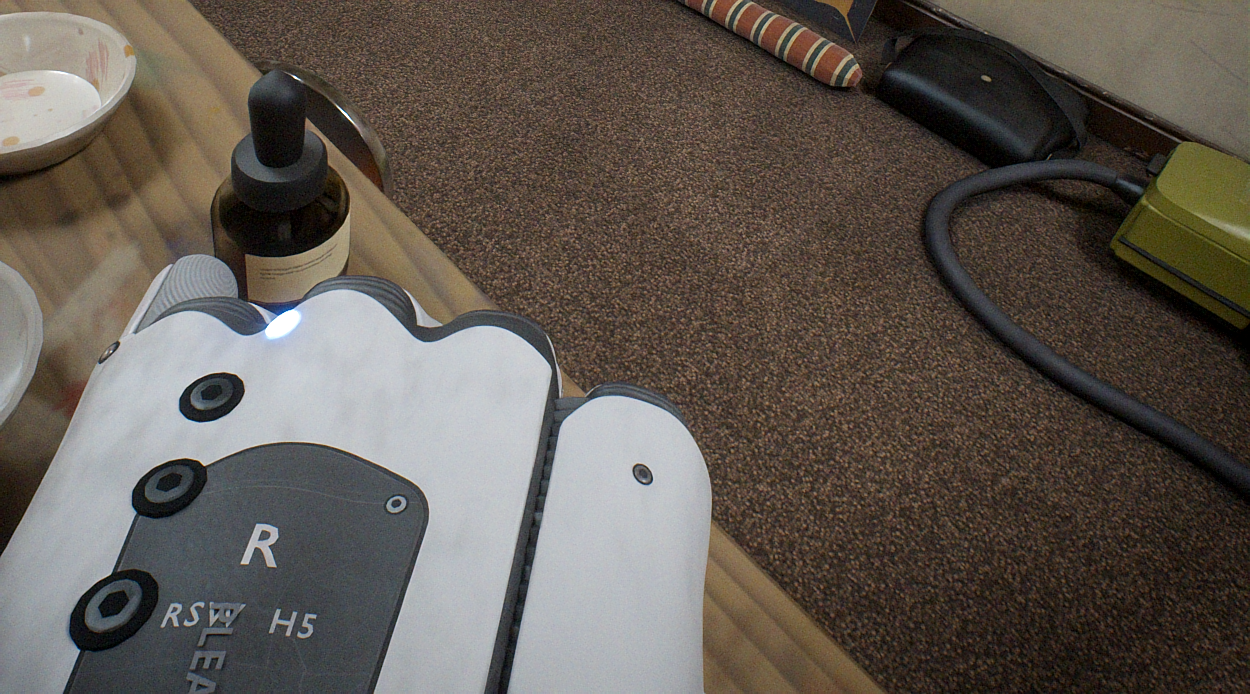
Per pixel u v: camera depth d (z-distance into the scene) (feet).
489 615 0.264
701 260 4.312
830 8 6.180
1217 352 4.228
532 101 5.159
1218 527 3.493
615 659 0.258
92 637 0.255
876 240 4.568
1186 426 3.751
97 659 0.250
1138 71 5.304
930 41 5.729
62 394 0.839
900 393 3.825
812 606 3.070
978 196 4.947
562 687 0.248
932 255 4.482
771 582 0.778
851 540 3.276
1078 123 5.128
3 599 0.272
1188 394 4.005
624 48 5.717
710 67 5.659
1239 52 4.910
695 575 0.302
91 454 0.323
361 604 0.264
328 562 0.277
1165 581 3.291
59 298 0.924
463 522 0.292
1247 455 3.780
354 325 0.375
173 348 0.370
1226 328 4.361
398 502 0.298
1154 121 5.289
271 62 2.703
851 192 4.847
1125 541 3.400
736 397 3.712
